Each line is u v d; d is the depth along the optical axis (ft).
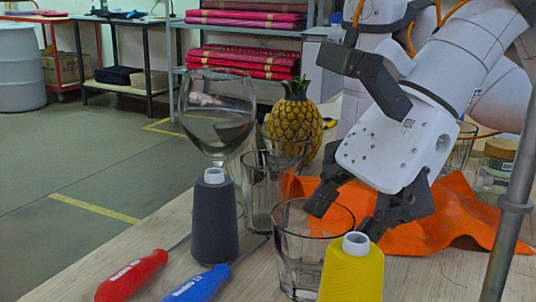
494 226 1.992
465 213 1.959
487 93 1.958
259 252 1.822
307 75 7.697
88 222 7.131
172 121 12.225
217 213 1.618
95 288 1.587
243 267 1.723
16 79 12.497
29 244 6.504
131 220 7.221
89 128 11.656
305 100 2.576
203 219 1.631
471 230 1.834
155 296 1.554
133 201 7.845
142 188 8.346
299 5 10.503
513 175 1.104
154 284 1.615
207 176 1.622
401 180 1.398
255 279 1.655
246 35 12.264
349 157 1.578
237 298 1.553
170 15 12.779
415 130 1.427
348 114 2.502
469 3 1.452
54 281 1.619
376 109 1.581
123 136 11.115
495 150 2.168
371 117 1.580
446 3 9.782
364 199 2.062
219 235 1.645
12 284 5.646
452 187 2.346
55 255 6.259
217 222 1.628
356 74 1.258
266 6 10.839
